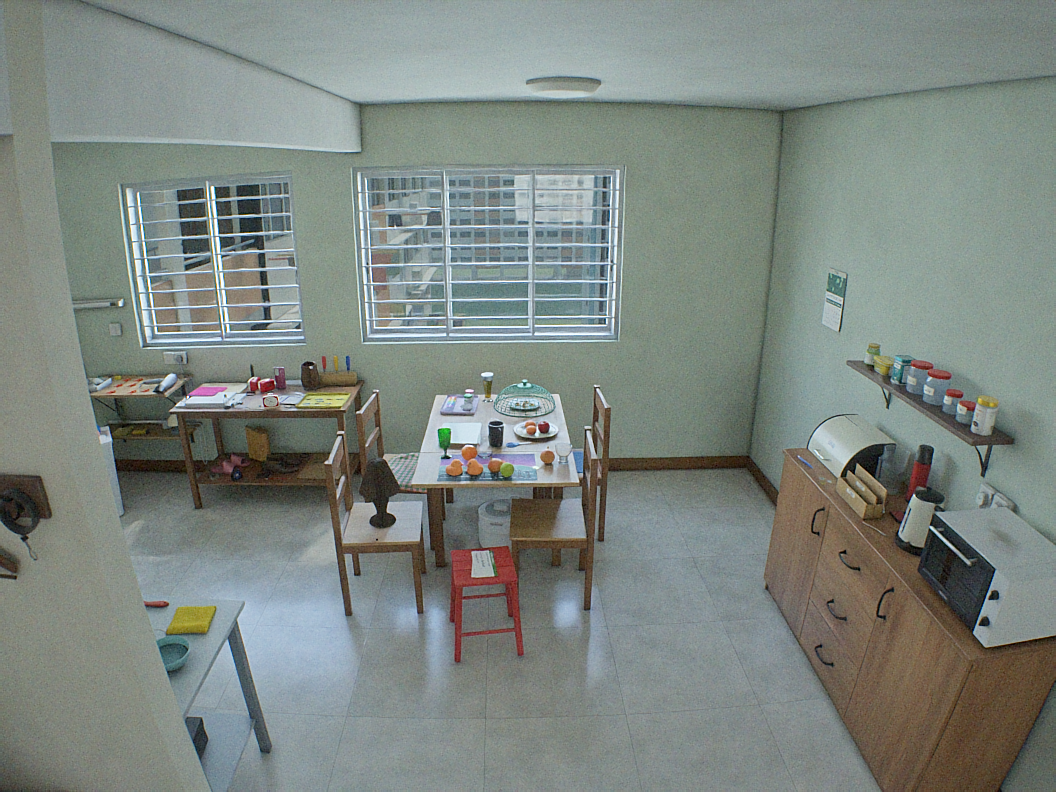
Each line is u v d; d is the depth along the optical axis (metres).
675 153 4.165
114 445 4.783
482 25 1.811
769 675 2.860
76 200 4.135
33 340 1.153
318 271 4.378
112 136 1.372
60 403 1.213
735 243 4.375
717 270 4.438
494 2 1.540
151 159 4.070
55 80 1.122
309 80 2.793
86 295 4.372
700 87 3.147
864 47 1.824
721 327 4.577
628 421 4.806
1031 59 1.604
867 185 3.105
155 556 3.750
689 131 4.117
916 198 2.688
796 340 4.058
